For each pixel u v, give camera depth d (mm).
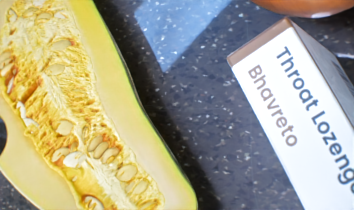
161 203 230
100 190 231
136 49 284
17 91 250
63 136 241
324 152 156
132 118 248
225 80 252
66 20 271
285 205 228
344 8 192
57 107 247
